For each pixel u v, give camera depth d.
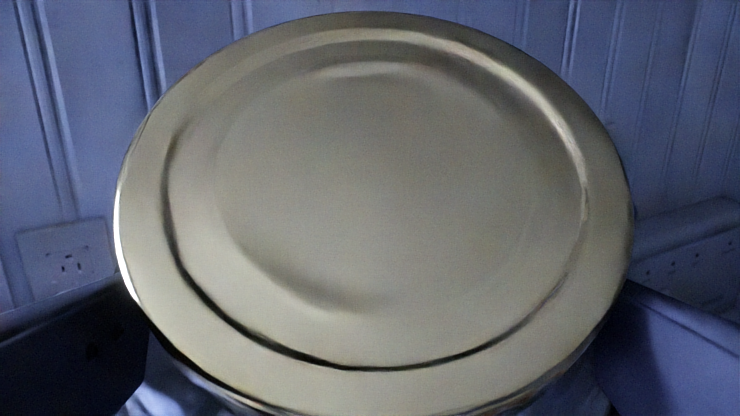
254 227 0.082
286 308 0.075
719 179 0.993
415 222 0.084
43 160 0.484
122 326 0.085
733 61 0.896
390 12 0.109
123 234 0.080
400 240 0.082
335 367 0.071
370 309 0.076
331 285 0.077
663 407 0.072
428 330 0.074
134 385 0.091
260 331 0.073
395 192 0.086
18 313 0.068
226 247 0.080
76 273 0.521
